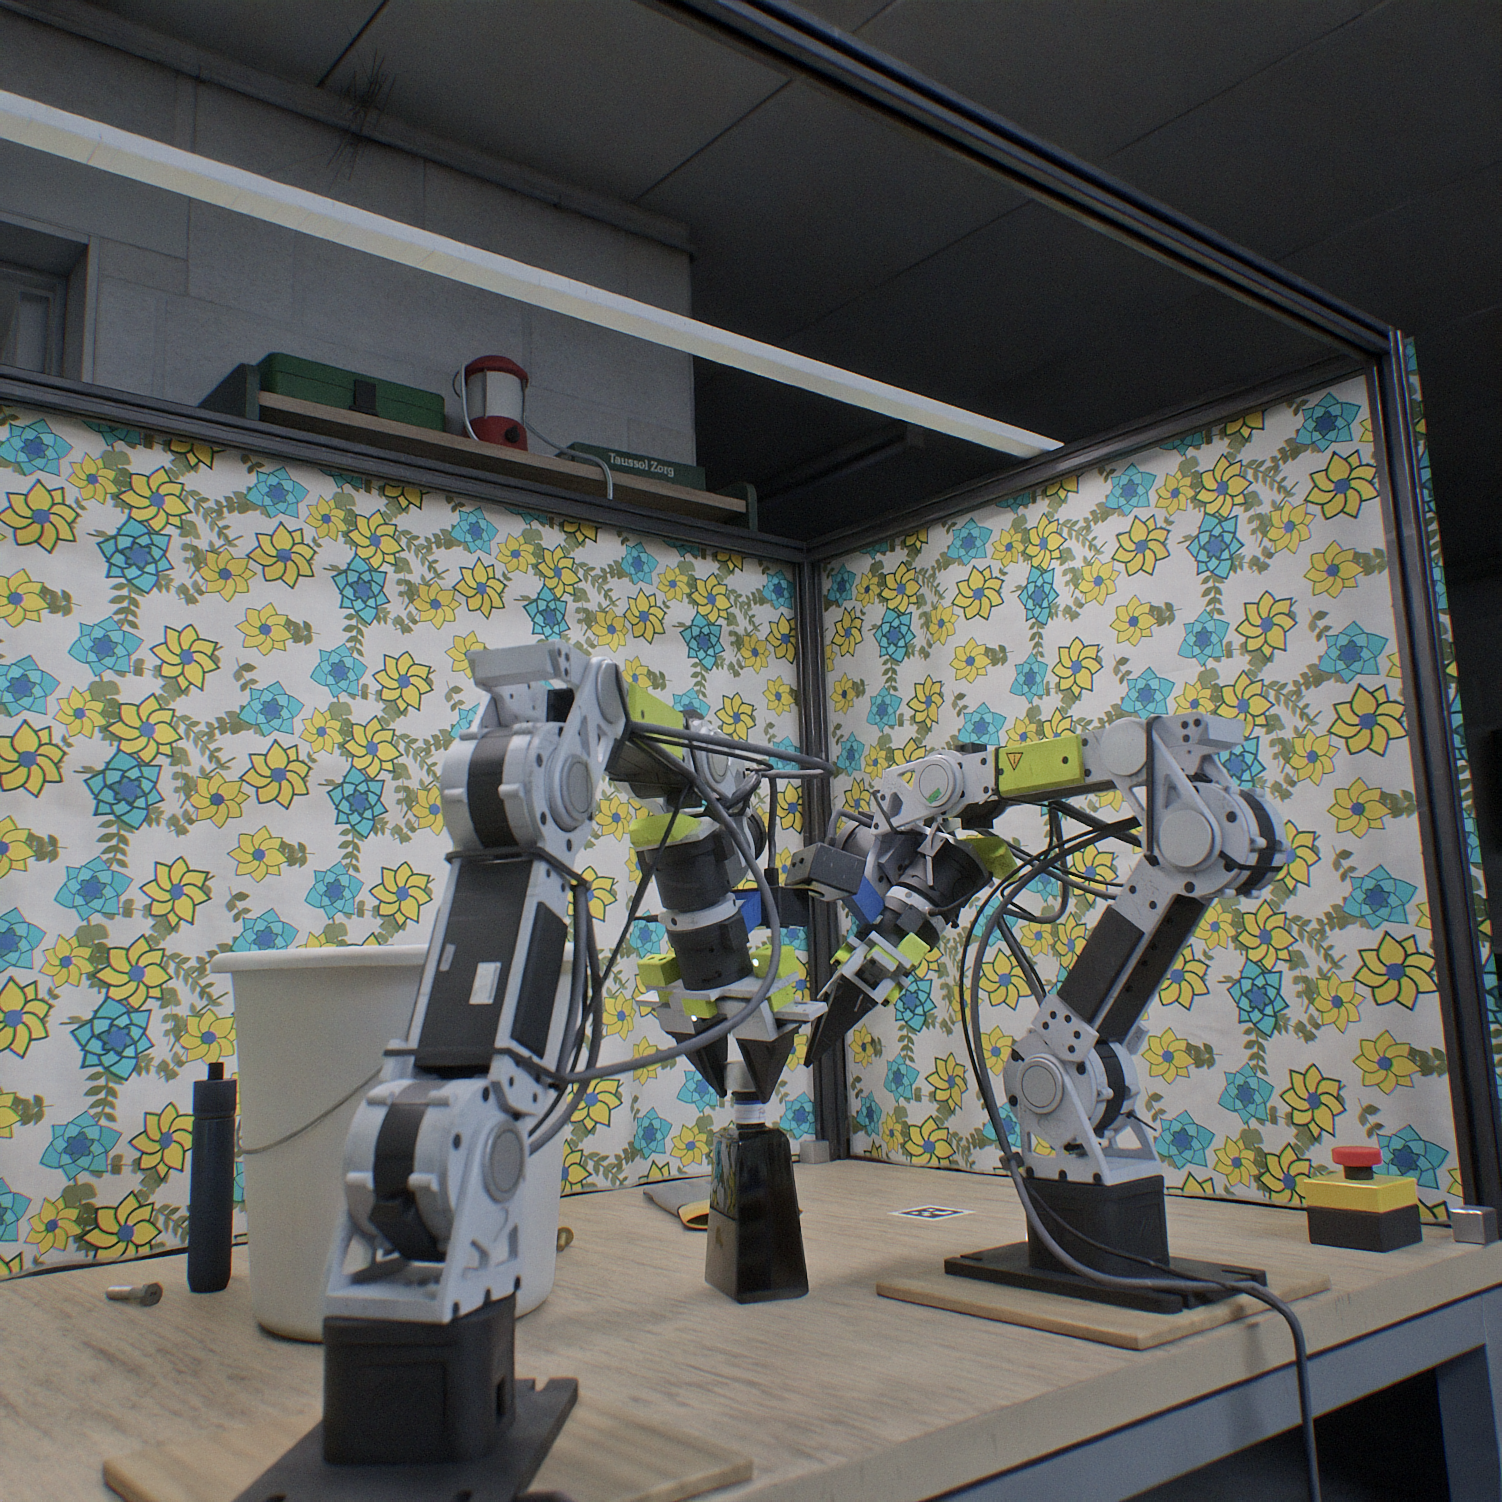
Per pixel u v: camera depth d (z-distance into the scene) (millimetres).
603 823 1767
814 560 2000
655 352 2606
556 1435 749
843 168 2533
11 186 1937
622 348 2558
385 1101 747
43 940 1345
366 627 1612
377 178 2298
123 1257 1344
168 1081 1405
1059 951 1673
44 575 1395
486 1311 717
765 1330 1000
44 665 1381
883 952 1135
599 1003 897
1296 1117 1421
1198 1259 1137
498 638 1723
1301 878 1436
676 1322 1031
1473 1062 1253
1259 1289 976
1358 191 2668
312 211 1111
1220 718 1047
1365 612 1412
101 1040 1369
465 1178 725
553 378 2451
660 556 1907
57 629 1396
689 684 1896
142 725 1433
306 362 1901
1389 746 1383
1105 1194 1041
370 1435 689
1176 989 1541
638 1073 1749
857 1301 1077
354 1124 746
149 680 1445
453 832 858
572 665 897
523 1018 789
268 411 1828
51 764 1373
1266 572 1500
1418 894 1351
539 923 818
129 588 1451
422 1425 688
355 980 1010
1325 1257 1177
